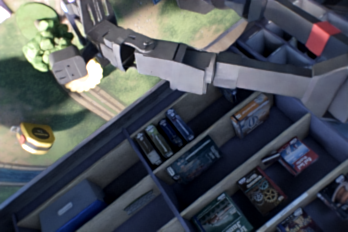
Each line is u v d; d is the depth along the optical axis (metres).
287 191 2.061
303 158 1.937
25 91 0.623
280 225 1.810
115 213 2.161
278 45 2.267
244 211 2.093
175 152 2.285
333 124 2.181
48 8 0.531
